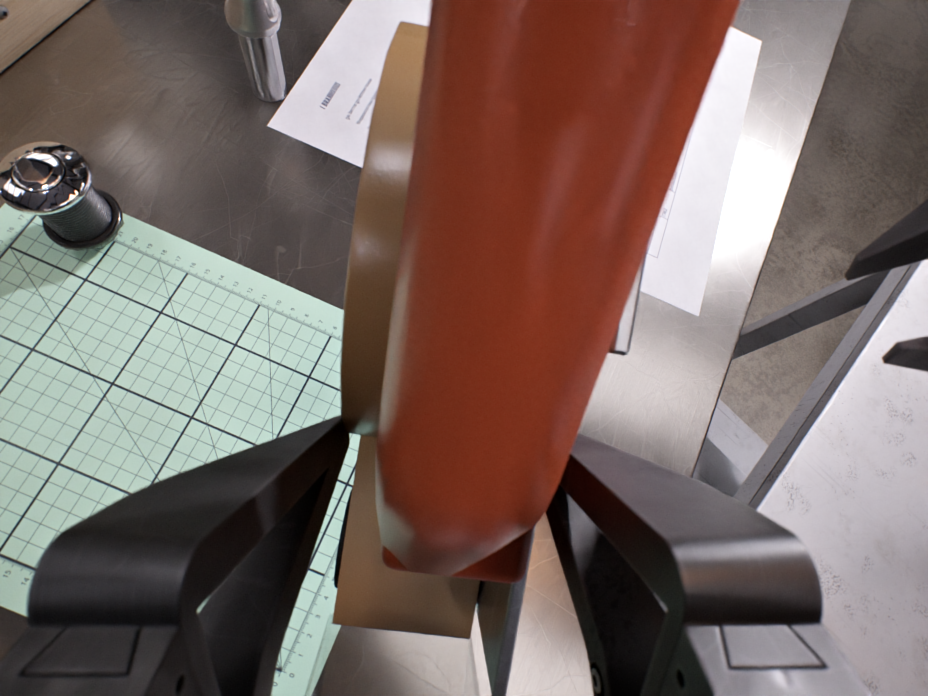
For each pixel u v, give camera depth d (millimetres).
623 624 99
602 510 93
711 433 1004
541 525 321
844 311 688
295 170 368
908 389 497
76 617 65
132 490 286
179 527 73
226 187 354
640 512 81
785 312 770
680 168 431
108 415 296
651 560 76
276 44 349
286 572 105
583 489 103
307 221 357
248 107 377
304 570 113
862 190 1591
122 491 285
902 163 1661
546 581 312
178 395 306
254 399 312
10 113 344
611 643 96
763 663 64
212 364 314
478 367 57
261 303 331
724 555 70
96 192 294
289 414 313
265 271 341
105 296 316
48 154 269
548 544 319
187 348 315
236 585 102
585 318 56
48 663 61
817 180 1570
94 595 65
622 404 356
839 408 477
